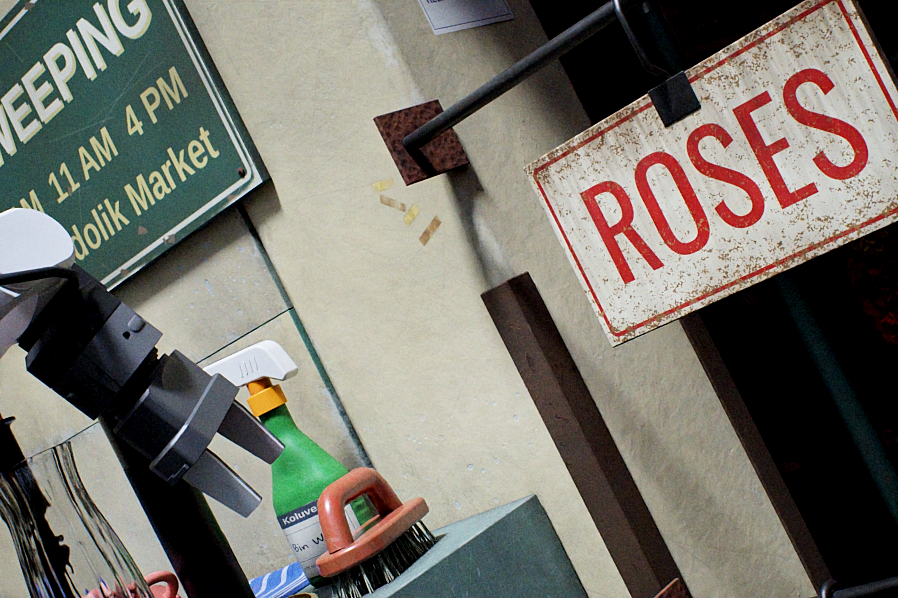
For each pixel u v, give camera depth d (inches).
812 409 147.03
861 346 144.66
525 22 50.21
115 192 54.30
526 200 46.40
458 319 45.82
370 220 47.01
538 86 49.29
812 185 34.82
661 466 46.08
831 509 125.98
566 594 44.82
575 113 50.24
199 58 49.25
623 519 43.74
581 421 43.95
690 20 161.14
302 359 51.05
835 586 38.17
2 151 58.23
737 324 153.09
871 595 37.03
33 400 62.99
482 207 44.71
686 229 37.43
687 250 37.59
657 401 47.24
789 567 48.94
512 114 47.64
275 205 49.66
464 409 46.78
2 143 58.07
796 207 35.26
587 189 39.06
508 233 45.12
